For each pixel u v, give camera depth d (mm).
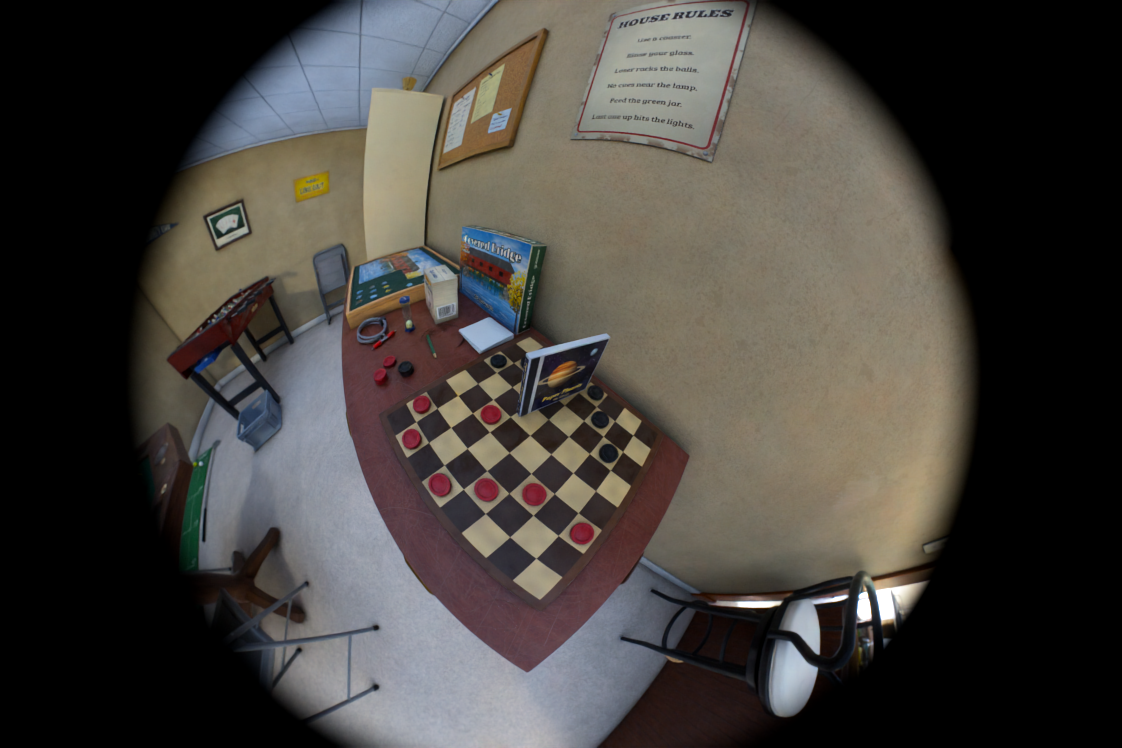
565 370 302
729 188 127
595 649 319
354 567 330
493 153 344
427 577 129
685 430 359
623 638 349
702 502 371
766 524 219
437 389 320
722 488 318
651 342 349
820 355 114
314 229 697
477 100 219
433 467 231
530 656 74
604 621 454
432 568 141
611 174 235
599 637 377
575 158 250
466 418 299
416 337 415
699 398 315
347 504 544
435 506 195
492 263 439
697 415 329
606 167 231
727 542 323
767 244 131
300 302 962
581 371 334
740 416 259
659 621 414
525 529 206
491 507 217
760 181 86
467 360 404
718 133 77
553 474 270
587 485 266
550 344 498
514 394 353
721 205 153
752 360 218
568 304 445
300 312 1011
